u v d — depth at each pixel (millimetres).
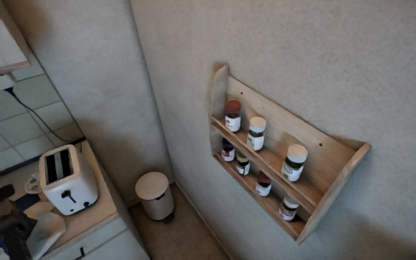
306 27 400
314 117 471
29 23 914
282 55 470
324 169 503
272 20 453
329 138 456
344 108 407
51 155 996
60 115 1178
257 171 756
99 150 1446
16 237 624
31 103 1069
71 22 995
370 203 448
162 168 1921
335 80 398
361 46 341
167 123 1470
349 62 365
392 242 445
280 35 452
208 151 1071
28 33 930
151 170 1851
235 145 663
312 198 526
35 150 1201
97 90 1227
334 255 616
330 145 461
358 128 401
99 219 965
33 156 1212
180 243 1706
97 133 1371
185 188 1900
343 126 424
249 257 1258
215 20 602
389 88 334
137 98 1402
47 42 983
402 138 349
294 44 435
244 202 977
